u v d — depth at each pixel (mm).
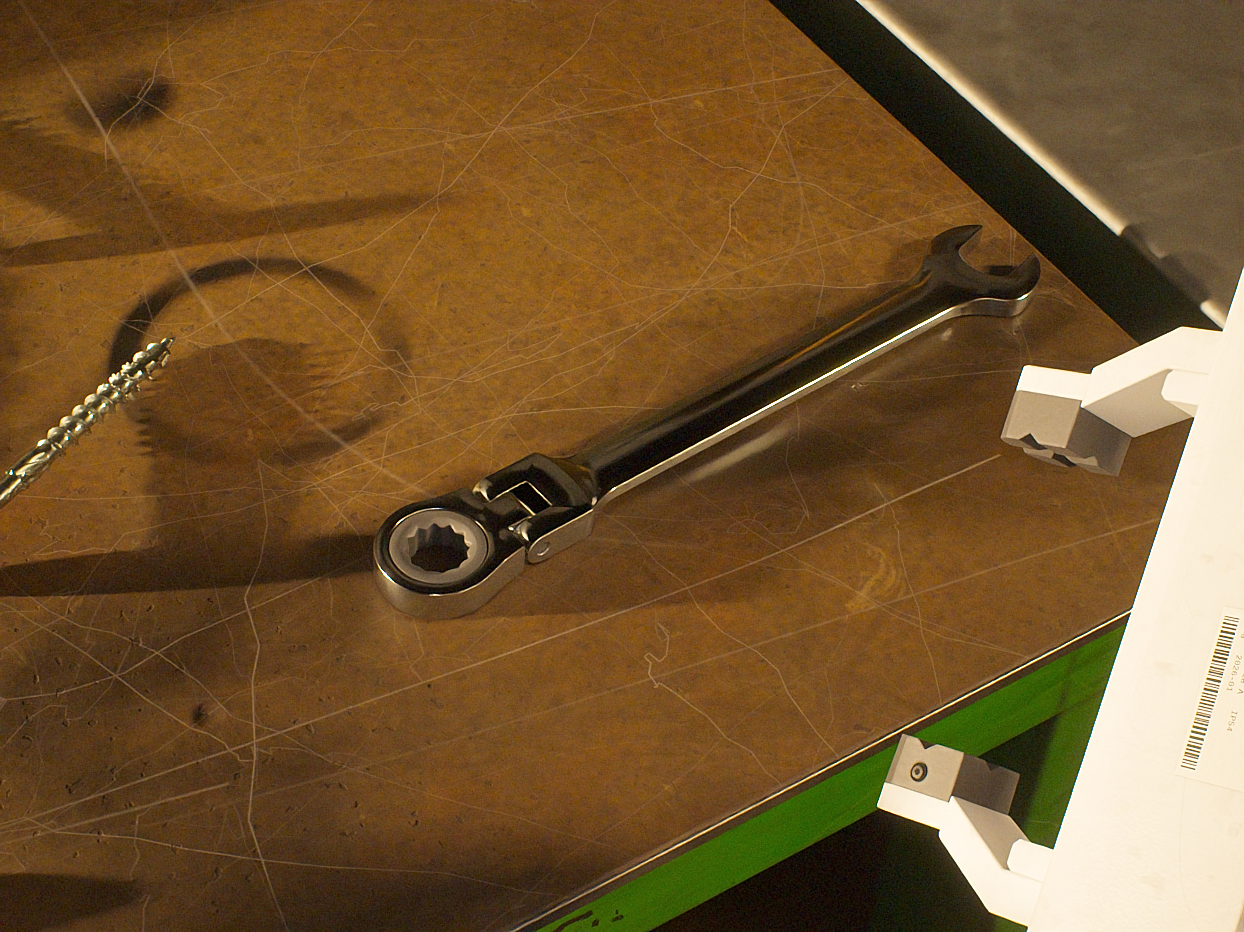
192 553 542
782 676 527
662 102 655
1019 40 681
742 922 1250
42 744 506
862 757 518
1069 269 657
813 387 581
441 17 675
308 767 505
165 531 546
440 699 518
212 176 626
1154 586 417
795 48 673
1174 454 577
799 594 543
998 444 576
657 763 510
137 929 477
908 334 594
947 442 576
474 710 517
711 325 598
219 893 484
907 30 682
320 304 597
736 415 570
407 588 526
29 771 501
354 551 545
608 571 544
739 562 548
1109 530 560
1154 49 681
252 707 515
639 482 558
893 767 454
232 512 550
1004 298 601
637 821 500
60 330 586
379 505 554
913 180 639
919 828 675
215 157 631
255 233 612
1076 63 675
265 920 480
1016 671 532
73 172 624
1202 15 693
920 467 570
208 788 500
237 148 634
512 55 665
